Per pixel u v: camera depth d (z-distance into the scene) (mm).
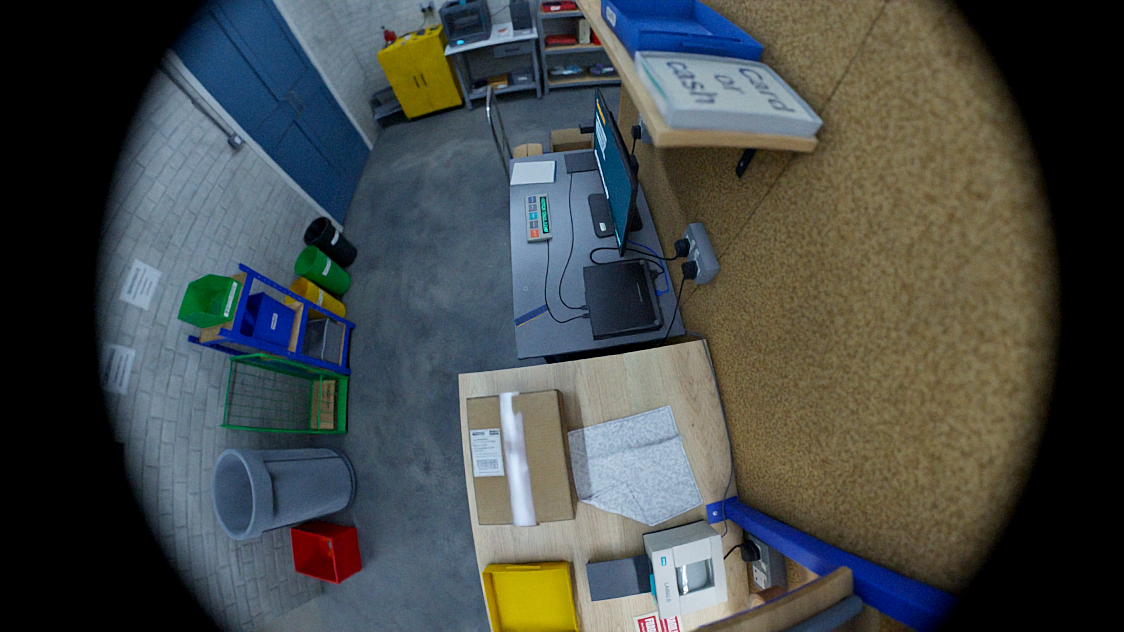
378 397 1626
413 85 2321
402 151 2536
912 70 142
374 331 1799
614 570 547
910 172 187
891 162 207
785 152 378
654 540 563
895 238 225
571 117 2583
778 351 487
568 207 1190
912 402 211
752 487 579
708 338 805
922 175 174
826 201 322
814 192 340
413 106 2544
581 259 1094
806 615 199
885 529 216
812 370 394
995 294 119
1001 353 113
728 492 648
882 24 148
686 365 787
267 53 1082
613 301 953
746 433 616
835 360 343
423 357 1726
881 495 236
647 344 1248
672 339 1136
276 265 1437
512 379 787
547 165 1285
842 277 318
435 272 1956
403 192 2290
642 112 331
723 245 649
